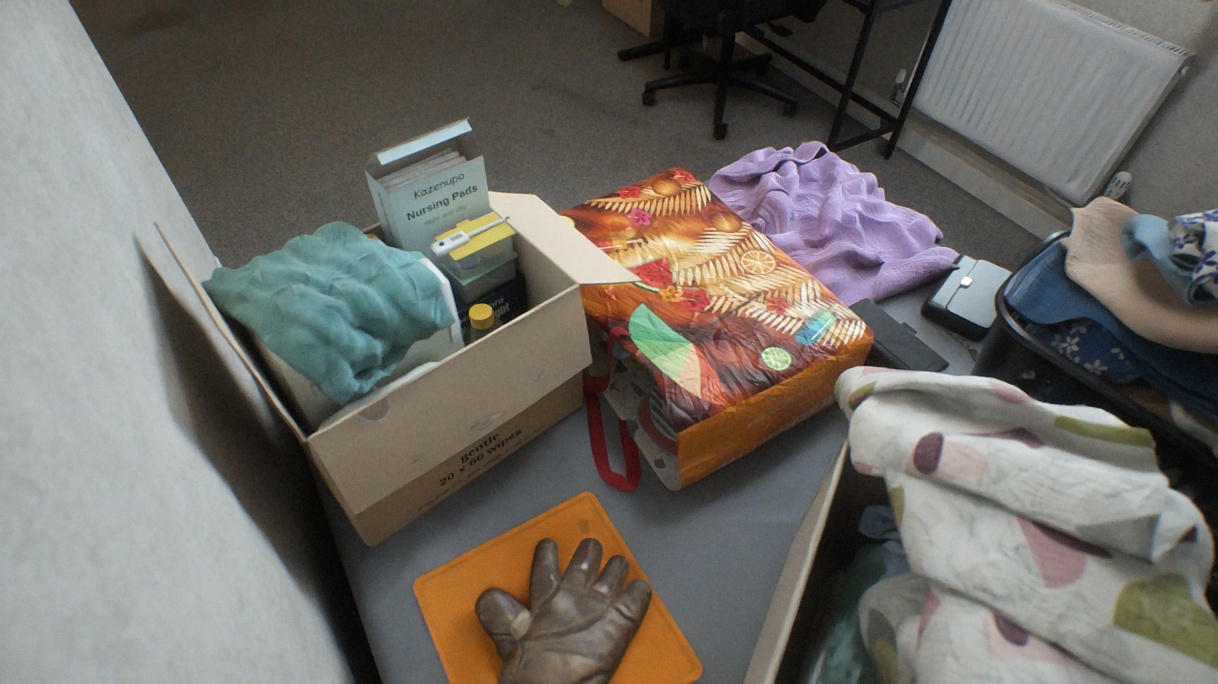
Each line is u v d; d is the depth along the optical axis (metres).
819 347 1.034
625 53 2.962
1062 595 0.536
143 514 0.472
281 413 0.717
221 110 2.670
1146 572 0.541
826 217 1.396
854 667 0.687
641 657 0.884
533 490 1.047
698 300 1.102
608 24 3.228
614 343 1.034
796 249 1.393
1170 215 1.860
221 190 2.322
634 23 3.172
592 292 1.115
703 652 0.891
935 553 0.589
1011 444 0.637
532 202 1.158
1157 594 0.528
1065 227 2.111
